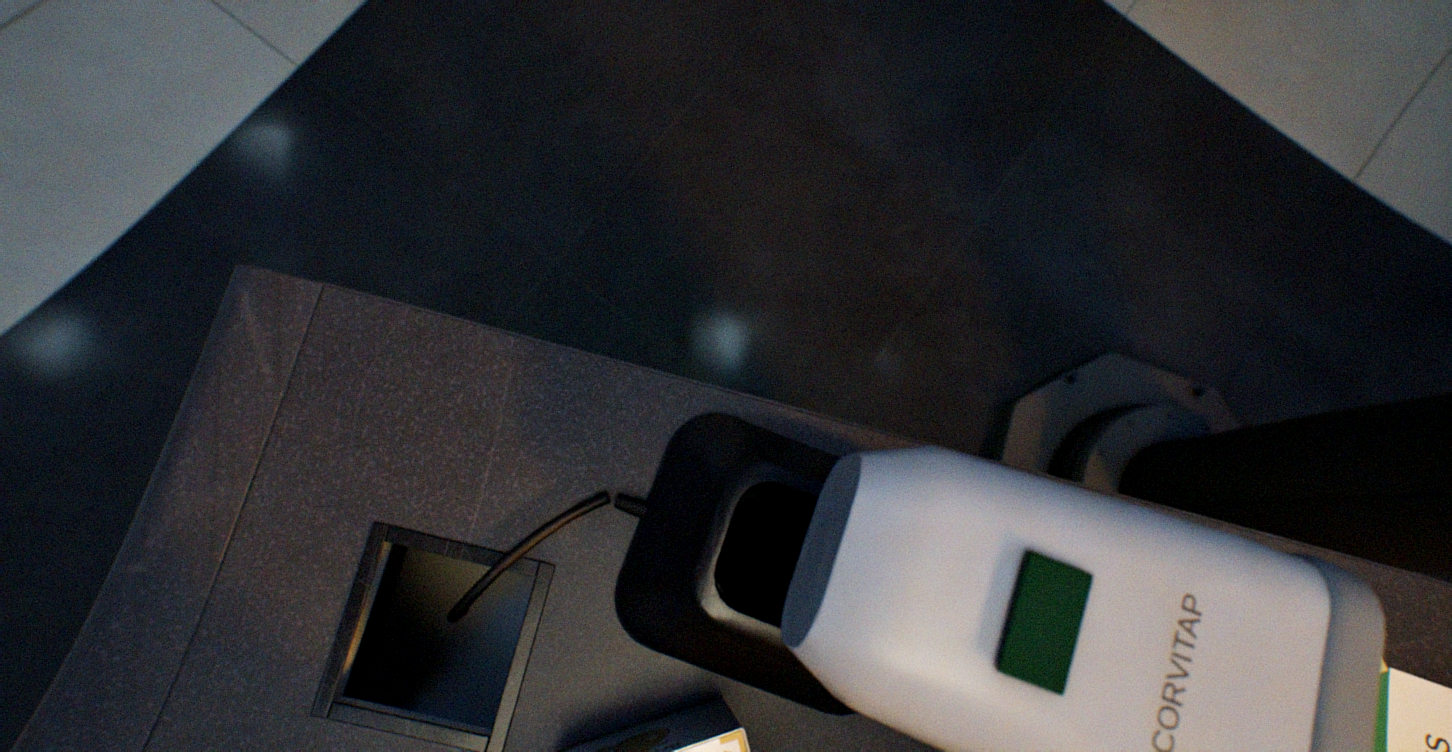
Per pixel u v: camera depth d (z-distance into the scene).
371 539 0.322
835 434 0.354
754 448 0.321
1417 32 1.664
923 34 1.538
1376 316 1.549
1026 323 1.461
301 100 1.370
